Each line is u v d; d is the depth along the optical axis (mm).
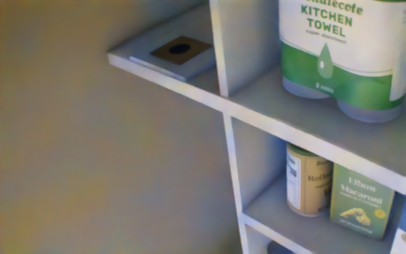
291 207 918
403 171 578
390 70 592
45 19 737
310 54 648
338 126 658
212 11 627
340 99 662
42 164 875
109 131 1015
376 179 606
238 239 1800
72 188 979
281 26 662
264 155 907
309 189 849
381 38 557
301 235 867
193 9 1063
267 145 900
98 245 1127
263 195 955
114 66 946
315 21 605
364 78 608
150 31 973
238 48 694
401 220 724
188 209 1425
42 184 894
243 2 654
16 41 701
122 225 1184
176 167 1290
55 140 884
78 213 1024
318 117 677
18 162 815
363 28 557
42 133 846
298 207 897
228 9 633
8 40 684
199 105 1263
